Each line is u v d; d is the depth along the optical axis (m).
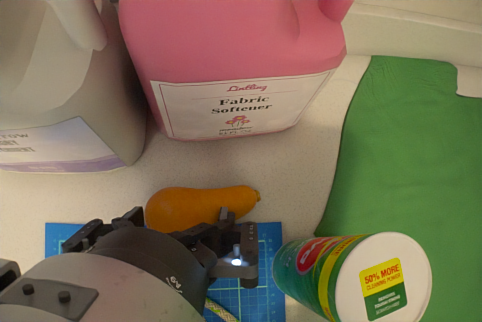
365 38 0.366
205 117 0.277
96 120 0.209
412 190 0.354
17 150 0.227
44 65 0.171
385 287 0.152
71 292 0.081
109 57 0.199
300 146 0.363
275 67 0.207
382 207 0.345
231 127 0.311
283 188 0.348
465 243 0.340
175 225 0.261
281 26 0.179
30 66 0.168
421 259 0.158
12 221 0.311
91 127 0.211
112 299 0.084
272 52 0.194
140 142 0.318
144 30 0.164
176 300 0.102
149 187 0.337
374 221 0.340
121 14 0.164
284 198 0.345
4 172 0.325
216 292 0.309
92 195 0.329
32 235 0.310
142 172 0.340
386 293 0.151
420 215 0.346
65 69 0.175
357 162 0.359
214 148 0.354
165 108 0.258
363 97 0.385
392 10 0.325
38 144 0.215
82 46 0.179
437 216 0.348
